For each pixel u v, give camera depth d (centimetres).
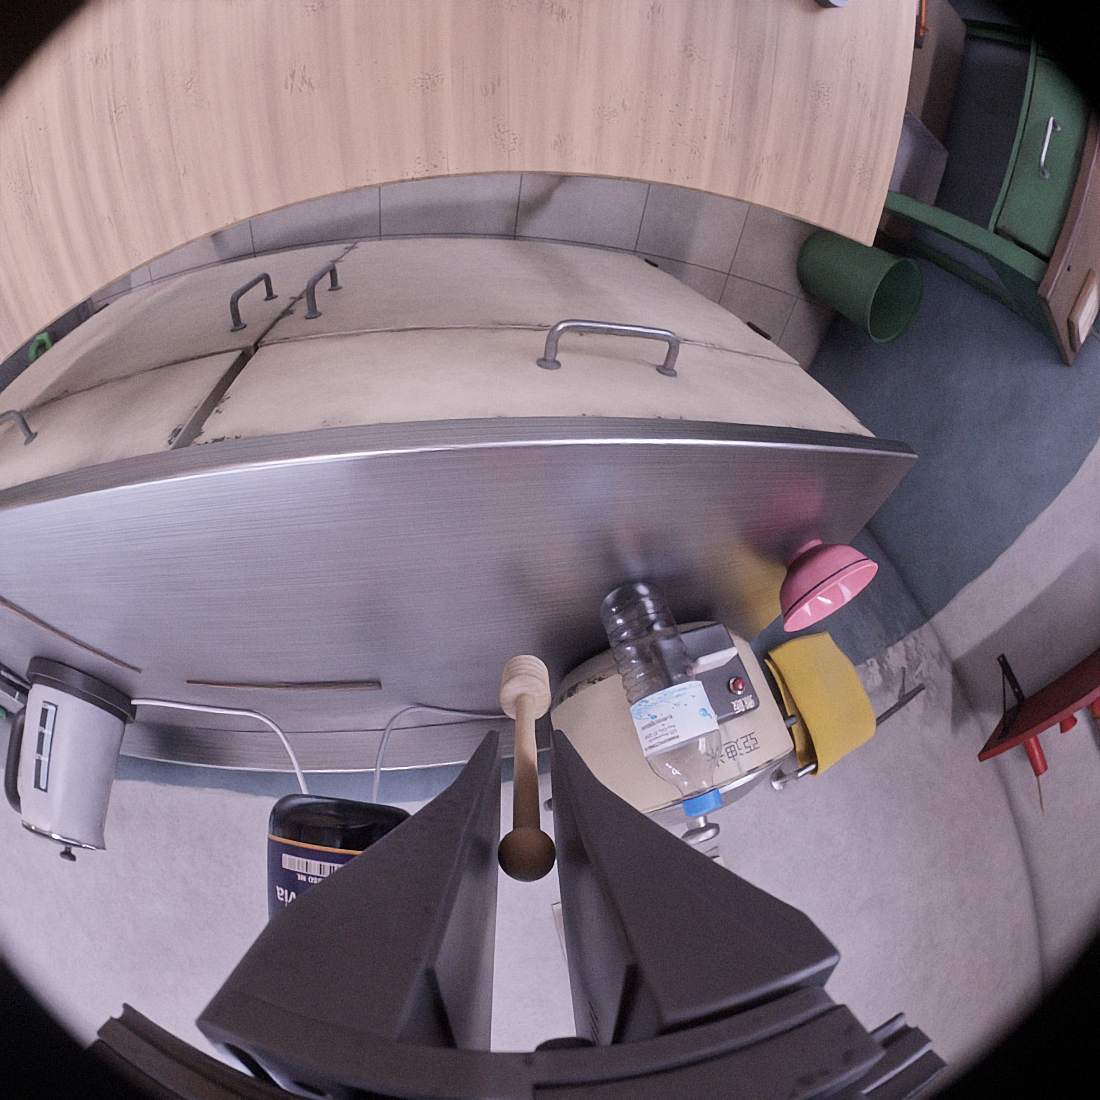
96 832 17.8
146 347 26.9
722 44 8.1
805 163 12.8
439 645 31.9
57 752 18.1
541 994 28.9
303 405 20.9
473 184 63.7
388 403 21.7
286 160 9.8
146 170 7.0
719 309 50.9
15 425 16.7
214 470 14.8
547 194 68.2
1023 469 49.0
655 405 25.4
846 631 74.8
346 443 16.8
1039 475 44.6
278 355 25.3
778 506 27.4
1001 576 56.4
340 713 41.9
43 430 16.7
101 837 18.1
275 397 21.3
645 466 21.1
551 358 26.6
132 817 30.5
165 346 26.8
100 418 18.4
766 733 28.4
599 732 32.1
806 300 96.6
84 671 25.2
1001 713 50.6
